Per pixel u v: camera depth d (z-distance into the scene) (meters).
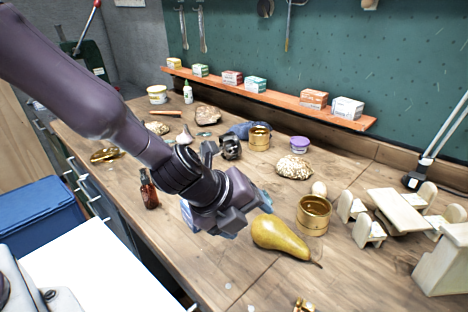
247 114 1.194
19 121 1.858
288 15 0.839
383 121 0.775
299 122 0.996
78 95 0.208
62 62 0.204
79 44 1.542
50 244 0.654
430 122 0.691
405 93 0.705
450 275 0.432
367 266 0.518
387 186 0.729
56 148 1.613
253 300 0.466
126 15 1.700
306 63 0.881
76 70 0.214
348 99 0.790
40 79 0.194
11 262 0.415
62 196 1.611
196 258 0.545
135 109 1.288
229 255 0.549
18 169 1.965
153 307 0.514
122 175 0.809
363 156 0.861
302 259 0.536
